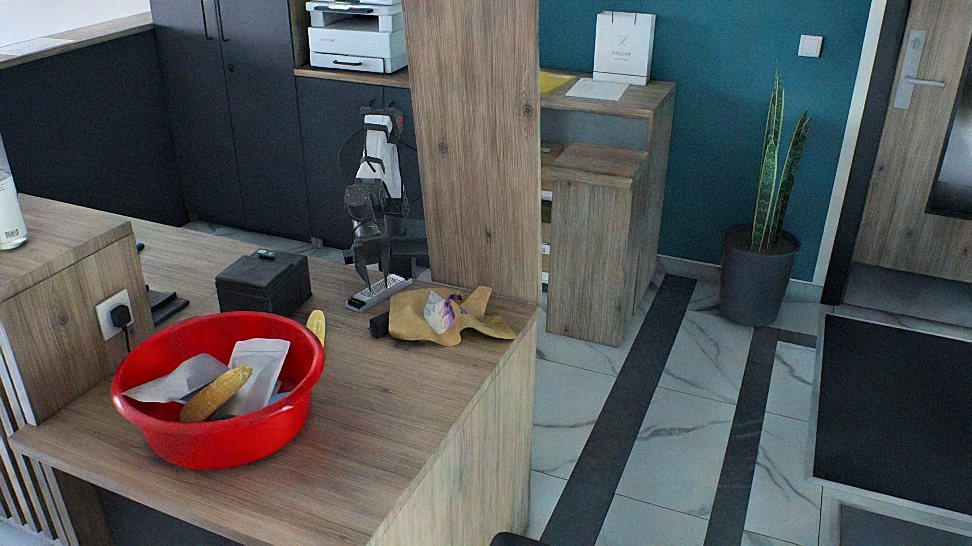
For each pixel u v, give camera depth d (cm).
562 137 356.1
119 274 164.5
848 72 298.6
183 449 136.6
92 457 144.0
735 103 321.0
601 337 311.3
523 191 177.9
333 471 141.8
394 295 191.6
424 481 145.3
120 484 138.0
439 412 157.1
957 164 465.9
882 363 300.3
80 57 332.2
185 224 413.0
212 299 196.5
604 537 223.8
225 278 179.1
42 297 147.4
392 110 201.7
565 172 283.1
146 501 136.6
